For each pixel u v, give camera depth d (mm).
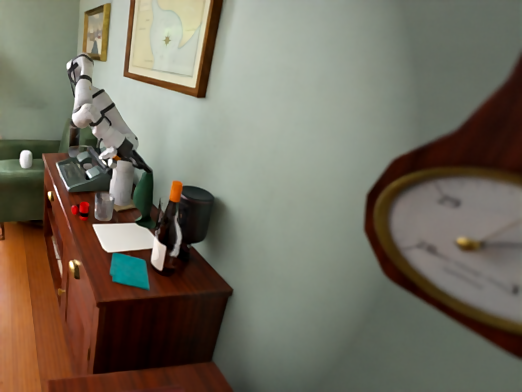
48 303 1666
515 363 389
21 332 1499
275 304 735
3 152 2635
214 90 929
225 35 878
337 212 593
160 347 923
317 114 626
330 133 602
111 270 922
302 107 657
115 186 1270
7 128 2757
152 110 1318
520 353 366
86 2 2290
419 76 472
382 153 520
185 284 879
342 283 587
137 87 1459
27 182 1988
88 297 954
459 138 411
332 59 595
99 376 751
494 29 399
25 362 1359
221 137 904
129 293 847
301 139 661
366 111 542
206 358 962
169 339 916
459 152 411
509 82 369
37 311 1616
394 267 483
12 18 2468
